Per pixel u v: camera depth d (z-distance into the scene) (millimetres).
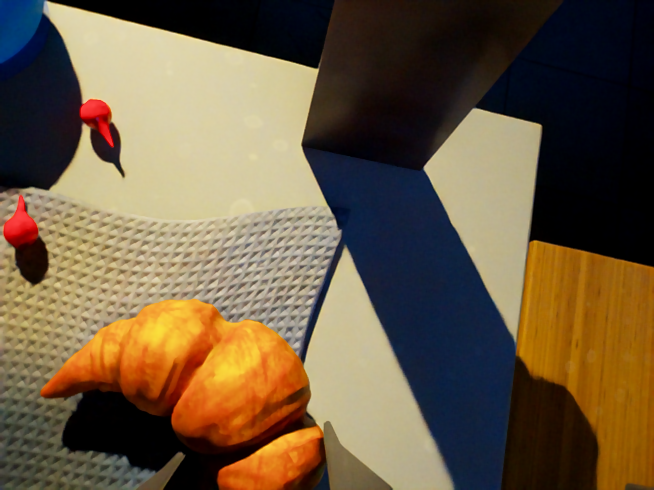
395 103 267
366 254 325
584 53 1434
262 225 317
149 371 252
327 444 250
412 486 303
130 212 312
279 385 253
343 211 325
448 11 200
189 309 266
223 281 309
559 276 510
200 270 308
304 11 1354
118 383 265
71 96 320
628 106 1420
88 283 299
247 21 1330
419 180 338
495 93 1378
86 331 295
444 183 340
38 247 300
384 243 328
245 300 309
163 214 314
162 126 324
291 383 259
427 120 278
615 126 1403
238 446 248
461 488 306
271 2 1347
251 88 336
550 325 500
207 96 331
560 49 1427
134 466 285
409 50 226
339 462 232
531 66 1406
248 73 337
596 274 515
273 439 255
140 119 323
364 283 321
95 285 300
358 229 327
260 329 269
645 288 519
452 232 334
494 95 1376
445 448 309
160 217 314
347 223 327
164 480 239
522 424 479
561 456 478
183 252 309
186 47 335
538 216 1329
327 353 311
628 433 490
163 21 1302
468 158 345
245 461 250
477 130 349
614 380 497
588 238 1335
